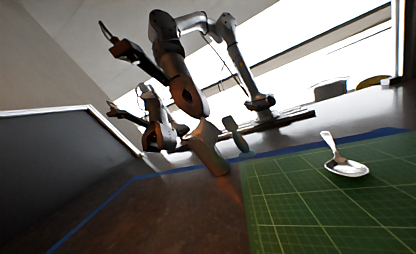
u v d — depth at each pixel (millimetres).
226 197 219
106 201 393
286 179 203
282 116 458
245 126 545
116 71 1956
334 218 131
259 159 286
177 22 294
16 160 459
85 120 721
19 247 330
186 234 182
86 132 697
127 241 211
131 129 1066
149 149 358
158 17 255
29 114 534
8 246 359
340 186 160
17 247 334
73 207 453
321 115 386
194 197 252
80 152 632
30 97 617
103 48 1392
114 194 421
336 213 135
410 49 358
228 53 407
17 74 617
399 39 356
